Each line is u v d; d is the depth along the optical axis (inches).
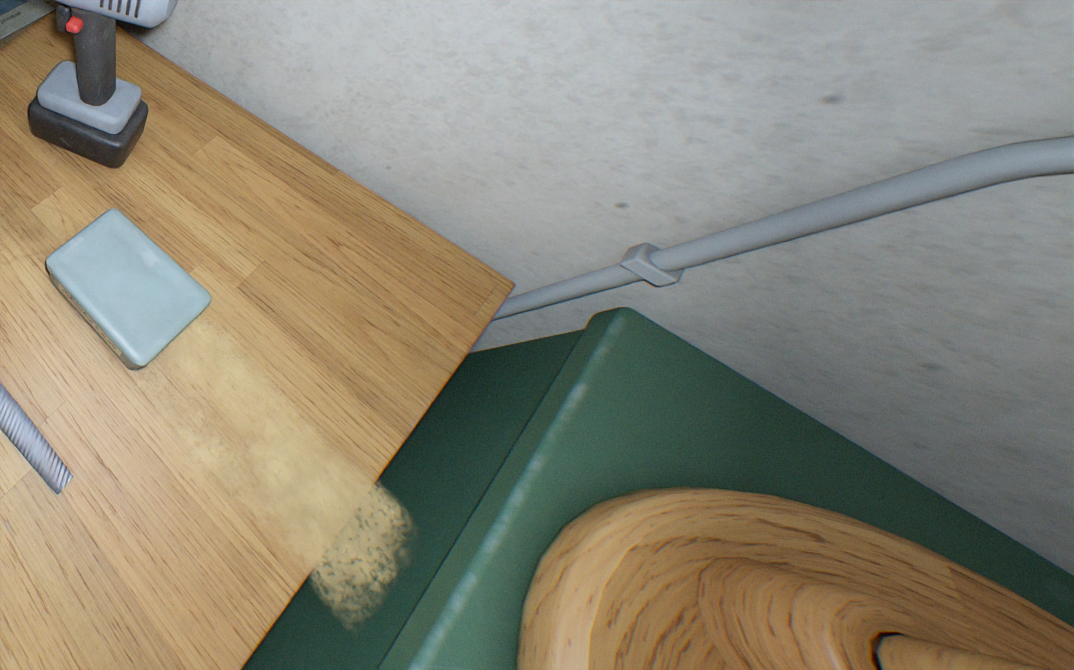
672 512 8.82
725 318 11.25
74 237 13.78
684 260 10.69
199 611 10.35
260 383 12.93
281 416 12.44
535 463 10.30
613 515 9.05
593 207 12.06
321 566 13.75
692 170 10.22
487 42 11.80
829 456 10.01
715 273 10.91
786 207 9.45
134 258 13.34
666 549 8.46
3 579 10.87
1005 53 6.89
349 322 13.73
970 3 6.88
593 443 10.40
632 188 11.21
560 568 8.74
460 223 15.19
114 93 16.04
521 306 14.47
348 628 11.15
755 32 8.52
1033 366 8.25
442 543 11.04
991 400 8.83
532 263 14.11
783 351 10.76
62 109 16.28
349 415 12.35
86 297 12.70
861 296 9.35
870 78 7.88
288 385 12.86
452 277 14.31
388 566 11.75
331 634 11.40
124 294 12.74
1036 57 6.74
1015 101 7.04
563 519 9.68
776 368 11.04
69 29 12.95
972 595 7.89
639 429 10.49
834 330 9.92
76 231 16.03
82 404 12.90
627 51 9.95
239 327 13.84
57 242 15.84
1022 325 8.10
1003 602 7.83
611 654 7.76
